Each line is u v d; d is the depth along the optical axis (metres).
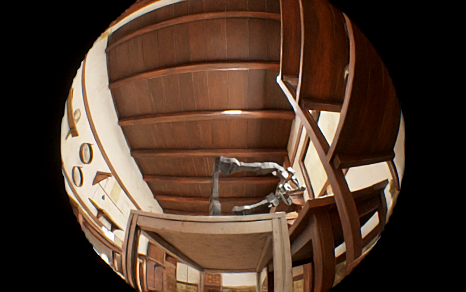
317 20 0.439
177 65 1.772
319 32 0.479
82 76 0.990
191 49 1.674
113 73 1.717
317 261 0.352
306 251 0.863
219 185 3.160
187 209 3.785
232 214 1.210
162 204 3.709
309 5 0.390
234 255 0.709
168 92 2.011
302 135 1.927
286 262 0.325
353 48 0.235
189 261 0.816
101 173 1.568
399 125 0.339
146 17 1.270
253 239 0.543
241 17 1.427
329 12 0.381
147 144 2.544
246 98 2.091
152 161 2.786
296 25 0.713
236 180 2.947
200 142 2.525
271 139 2.492
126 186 2.357
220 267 1.000
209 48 1.679
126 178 2.388
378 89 0.281
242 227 0.422
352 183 0.905
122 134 2.319
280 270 0.310
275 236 0.389
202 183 2.970
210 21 1.455
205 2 1.268
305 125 0.634
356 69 0.265
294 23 0.706
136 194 2.664
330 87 0.641
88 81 1.211
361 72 0.266
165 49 1.639
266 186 3.192
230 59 1.772
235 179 2.964
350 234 0.272
